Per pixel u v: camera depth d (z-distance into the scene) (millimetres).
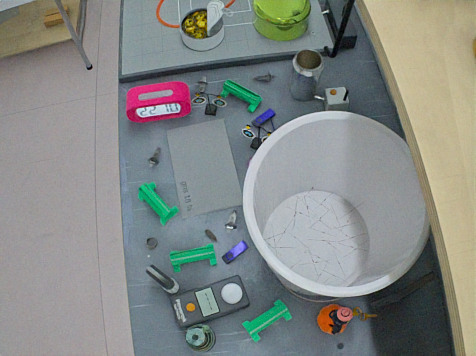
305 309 817
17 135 1948
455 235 336
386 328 797
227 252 851
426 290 821
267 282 839
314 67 949
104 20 2196
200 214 891
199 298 804
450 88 389
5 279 1688
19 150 1917
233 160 933
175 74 1017
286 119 967
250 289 834
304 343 793
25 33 1931
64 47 2137
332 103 924
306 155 762
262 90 996
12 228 1774
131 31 1045
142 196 888
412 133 375
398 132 953
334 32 1036
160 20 1045
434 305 809
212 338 709
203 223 884
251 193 626
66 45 2142
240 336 800
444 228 339
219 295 807
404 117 387
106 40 2140
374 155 717
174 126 966
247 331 804
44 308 1645
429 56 403
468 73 396
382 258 739
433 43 410
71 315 1637
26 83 2061
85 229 1772
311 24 1041
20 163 1891
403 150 648
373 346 785
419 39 411
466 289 319
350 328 800
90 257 1727
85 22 2198
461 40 413
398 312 808
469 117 377
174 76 1015
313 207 886
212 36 972
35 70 2090
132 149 947
